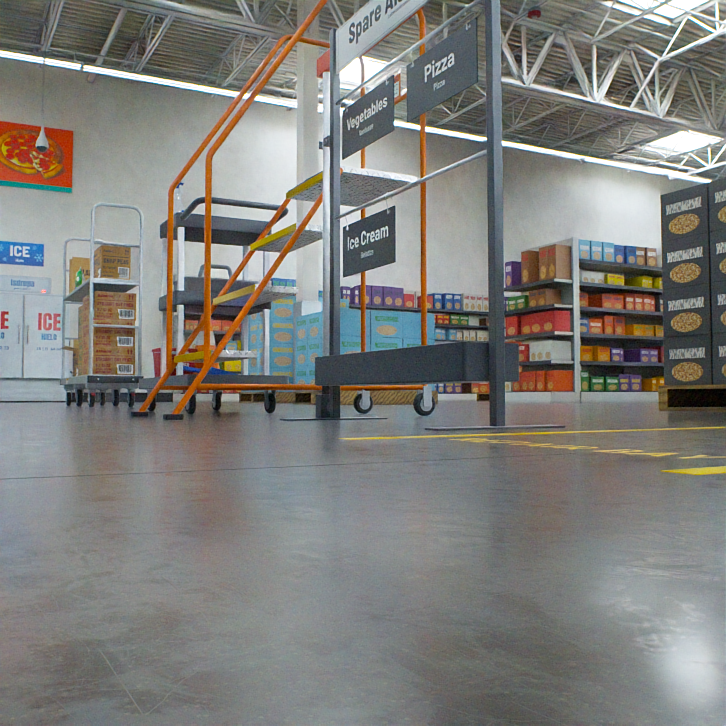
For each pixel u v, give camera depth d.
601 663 0.243
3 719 0.200
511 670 0.237
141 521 0.524
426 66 2.345
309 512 0.566
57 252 12.438
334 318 2.842
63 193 12.513
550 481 0.767
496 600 0.320
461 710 0.207
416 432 1.823
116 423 2.451
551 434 1.711
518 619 0.292
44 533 0.476
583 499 0.632
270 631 0.278
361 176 3.301
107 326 6.051
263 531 0.486
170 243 3.413
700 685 0.223
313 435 1.689
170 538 0.461
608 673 0.234
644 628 0.279
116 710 0.207
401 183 3.410
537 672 0.236
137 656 0.250
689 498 0.634
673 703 0.210
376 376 2.398
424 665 0.242
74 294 6.850
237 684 0.226
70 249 12.531
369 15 2.662
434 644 0.263
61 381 7.241
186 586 0.344
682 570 0.372
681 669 0.237
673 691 0.219
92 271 6.011
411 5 2.423
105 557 0.406
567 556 0.407
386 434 1.729
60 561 0.395
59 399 11.649
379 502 0.619
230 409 5.145
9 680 0.228
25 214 12.239
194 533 0.478
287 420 2.727
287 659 0.248
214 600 0.320
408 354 2.237
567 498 0.639
